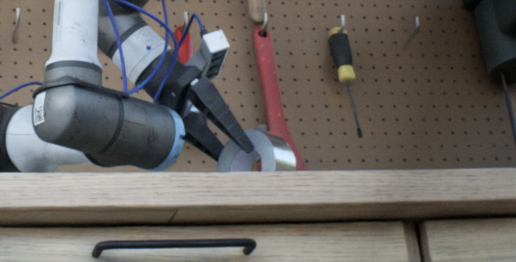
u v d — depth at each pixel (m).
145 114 1.228
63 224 1.150
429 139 1.911
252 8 1.935
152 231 1.157
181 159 1.827
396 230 1.196
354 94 1.932
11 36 1.889
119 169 1.803
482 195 1.172
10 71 1.858
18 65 1.865
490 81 1.986
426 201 1.161
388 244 1.187
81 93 1.172
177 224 1.172
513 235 1.213
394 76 1.961
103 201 1.109
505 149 1.924
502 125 1.946
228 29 1.957
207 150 1.369
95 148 1.200
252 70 1.925
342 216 1.184
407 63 1.978
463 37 2.022
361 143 1.889
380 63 1.969
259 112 1.889
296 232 1.179
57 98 1.173
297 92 1.917
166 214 1.139
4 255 1.122
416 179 1.170
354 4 2.021
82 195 1.109
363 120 1.910
